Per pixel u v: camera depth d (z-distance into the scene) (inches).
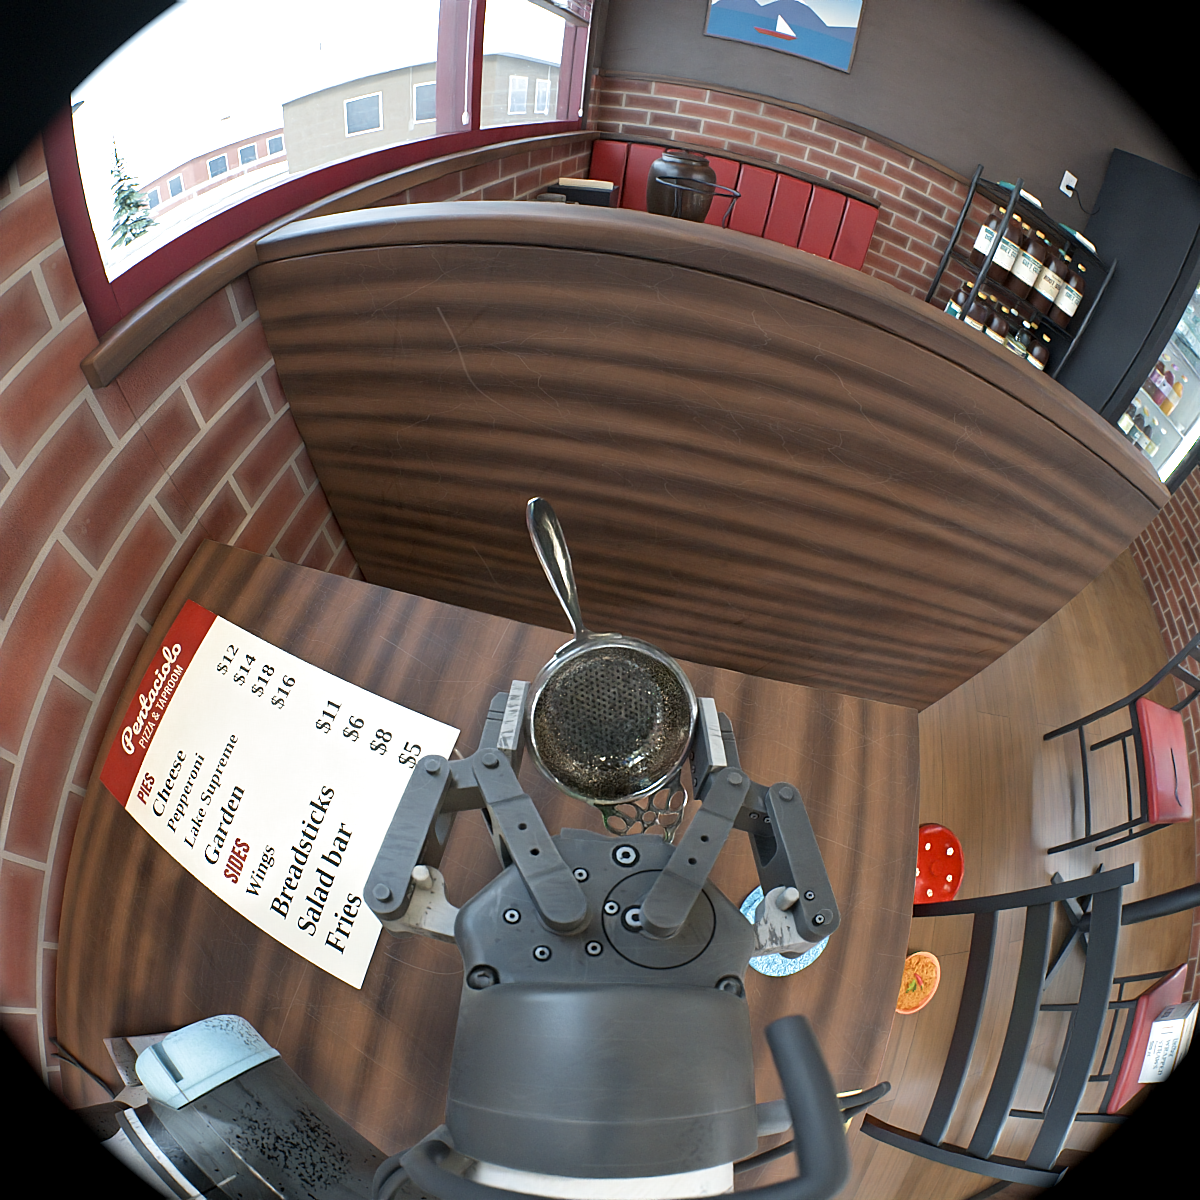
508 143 29.57
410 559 30.88
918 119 33.53
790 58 32.44
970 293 45.69
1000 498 16.19
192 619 14.11
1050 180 29.11
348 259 13.72
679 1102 2.18
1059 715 48.02
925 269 55.64
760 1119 2.55
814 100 37.91
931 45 20.00
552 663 7.02
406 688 14.08
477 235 12.86
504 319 15.72
